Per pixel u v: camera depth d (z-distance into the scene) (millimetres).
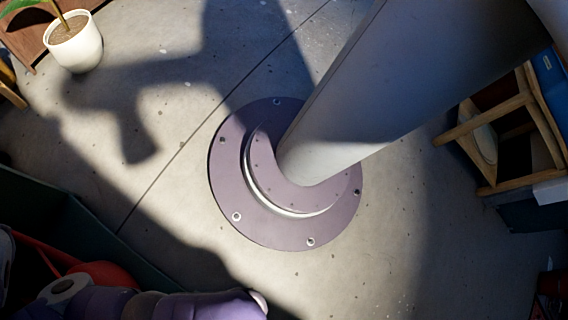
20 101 625
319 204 638
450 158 972
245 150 679
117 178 694
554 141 445
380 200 837
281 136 662
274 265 722
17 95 609
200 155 756
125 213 677
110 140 714
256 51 887
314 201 637
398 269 792
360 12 1100
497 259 923
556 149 452
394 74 211
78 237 561
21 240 368
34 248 397
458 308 809
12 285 465
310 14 1006
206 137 772
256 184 635
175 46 833
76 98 720
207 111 793
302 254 744
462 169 979
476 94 922
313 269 739
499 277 904
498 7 86
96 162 691
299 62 911
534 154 684
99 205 666
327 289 733
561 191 495
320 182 652
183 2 897
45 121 680
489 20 99
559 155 451
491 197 911
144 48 809
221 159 716
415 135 948
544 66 398
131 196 691
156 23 846
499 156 1108
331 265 752
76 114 709
